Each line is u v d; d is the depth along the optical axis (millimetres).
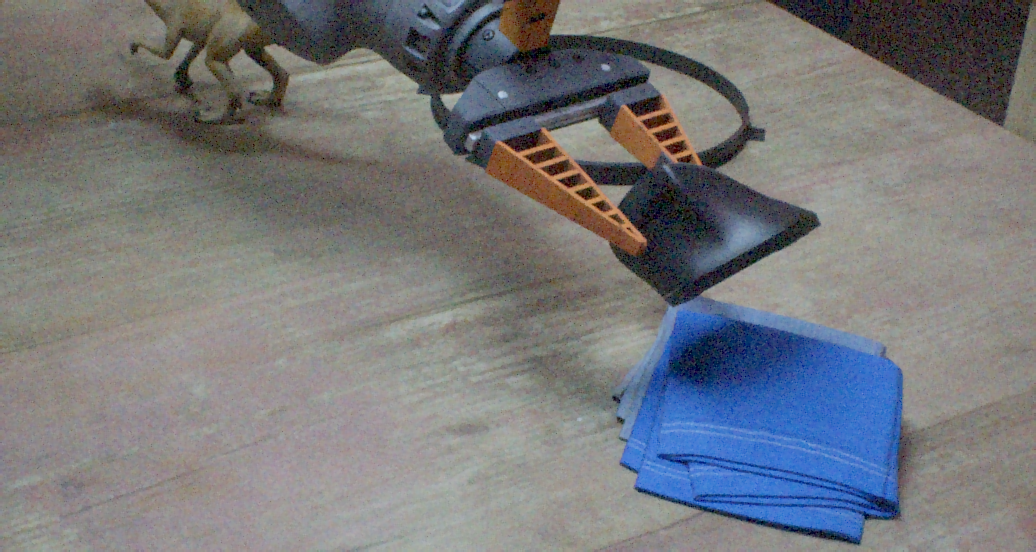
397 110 1412
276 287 1157
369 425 1028
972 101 3403
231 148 1331
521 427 1037
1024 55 1806
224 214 1240
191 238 1206
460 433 1028
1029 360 1146
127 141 1329
